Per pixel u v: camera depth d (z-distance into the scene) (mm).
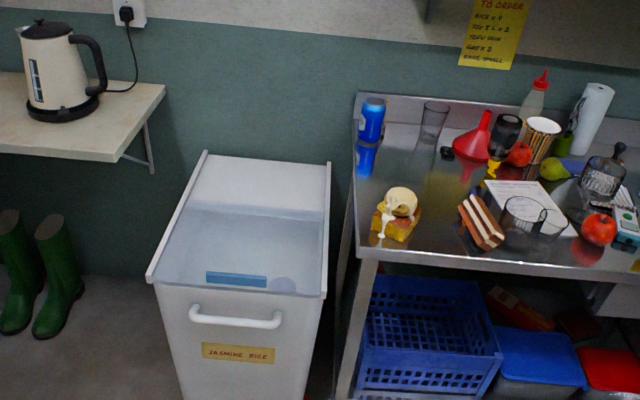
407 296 1732
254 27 1294
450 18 1253
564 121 1392
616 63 1298
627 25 1233
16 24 1316
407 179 1178
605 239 996
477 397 1428
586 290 1126
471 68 1334
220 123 1483
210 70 1377
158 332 1752
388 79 1366
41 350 1645
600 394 1463
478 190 1164
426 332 1602
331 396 1605
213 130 1500
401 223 968
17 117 1189
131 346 1695
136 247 1840
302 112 1444
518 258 975
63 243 1669
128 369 1621
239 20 1285
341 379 1306
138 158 1582
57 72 1129
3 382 1535
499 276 1836
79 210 1737
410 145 1318
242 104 1438
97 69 1168
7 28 1325
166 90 1424
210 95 1426
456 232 1025
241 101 1432
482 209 995
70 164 1611
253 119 1468
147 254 1861
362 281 1062
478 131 1284
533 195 1160
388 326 1608
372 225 1003
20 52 1368
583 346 1612
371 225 1020
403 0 1232
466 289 1570
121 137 1150
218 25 1296
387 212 975
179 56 1356
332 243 1776
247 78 1386
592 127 1294
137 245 1833
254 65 1361
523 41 1279
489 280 1852
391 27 1276
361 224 1020
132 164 1598
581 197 1178
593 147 1403
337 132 1481
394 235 982
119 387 1565
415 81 1366
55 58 1112
